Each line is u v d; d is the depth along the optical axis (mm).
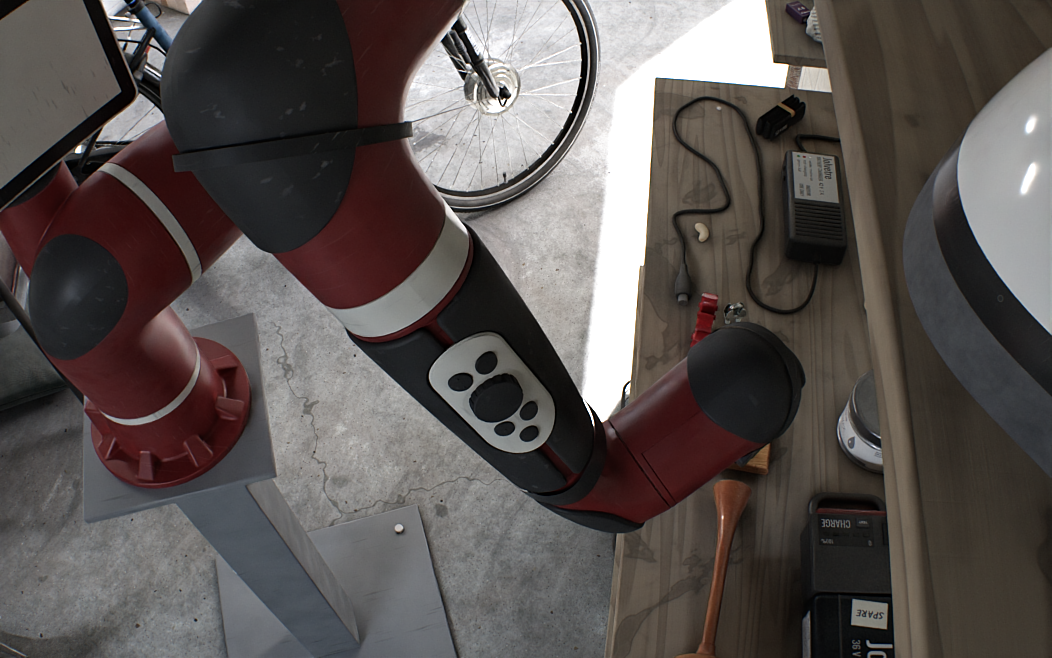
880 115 333
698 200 1166
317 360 2116
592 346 2101
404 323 450
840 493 878
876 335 281
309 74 362
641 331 1037
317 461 1942
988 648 202
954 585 214
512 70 2169
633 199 2400
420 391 494
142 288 691
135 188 681
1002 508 226
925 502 230
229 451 957
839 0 387
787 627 804
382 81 396
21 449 1987
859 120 331
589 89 2357
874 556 787
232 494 1083
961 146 227
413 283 438
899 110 335
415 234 429
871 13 379
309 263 417
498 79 2144
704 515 886
